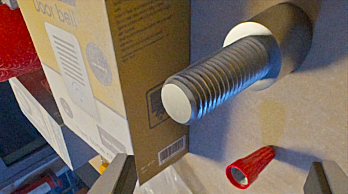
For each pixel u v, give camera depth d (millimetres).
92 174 2207
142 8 143
